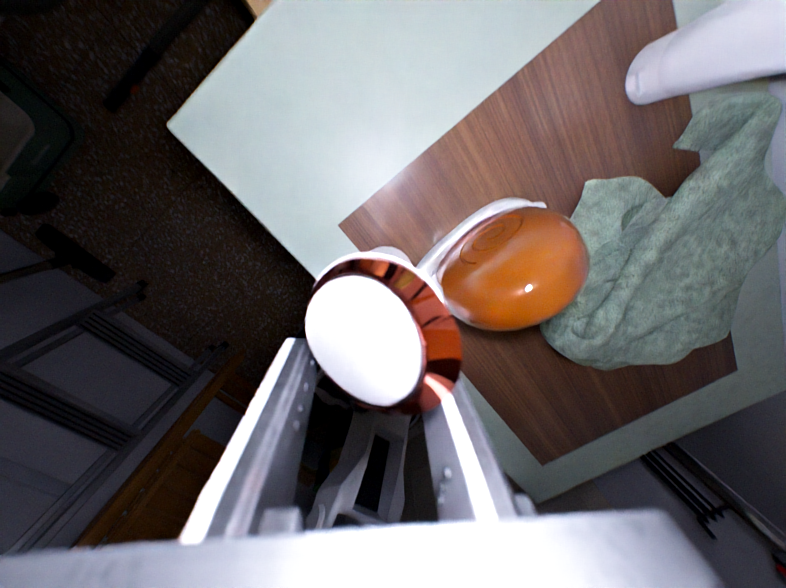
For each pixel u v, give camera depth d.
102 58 0.796
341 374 0.078
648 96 0.193
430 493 1.302
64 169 0.906
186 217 0.999
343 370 0.077
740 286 0.286
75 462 0.782
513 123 0.206
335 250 0.239
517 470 0.405
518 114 0.204
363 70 0.186
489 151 0.213
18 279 0.925
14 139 0.715
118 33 0.776
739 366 0.345
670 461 0.842
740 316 0.309
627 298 0.219
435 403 0.067
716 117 0.201
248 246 1.062
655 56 0.179
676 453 0.521
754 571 0.633
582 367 0.323
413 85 0.192
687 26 0.164
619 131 0.215
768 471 0.539
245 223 1.024
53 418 0.721
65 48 0.781
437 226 0.235
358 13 0.173
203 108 0.188
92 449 0.825
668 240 0.210
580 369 0.324
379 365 0.066
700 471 0.485
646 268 0.216
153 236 1.018
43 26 0.759
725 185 0.200
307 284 1.151
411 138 0.206
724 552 0.674
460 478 0.054
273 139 0.199
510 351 0.303
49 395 0.700
